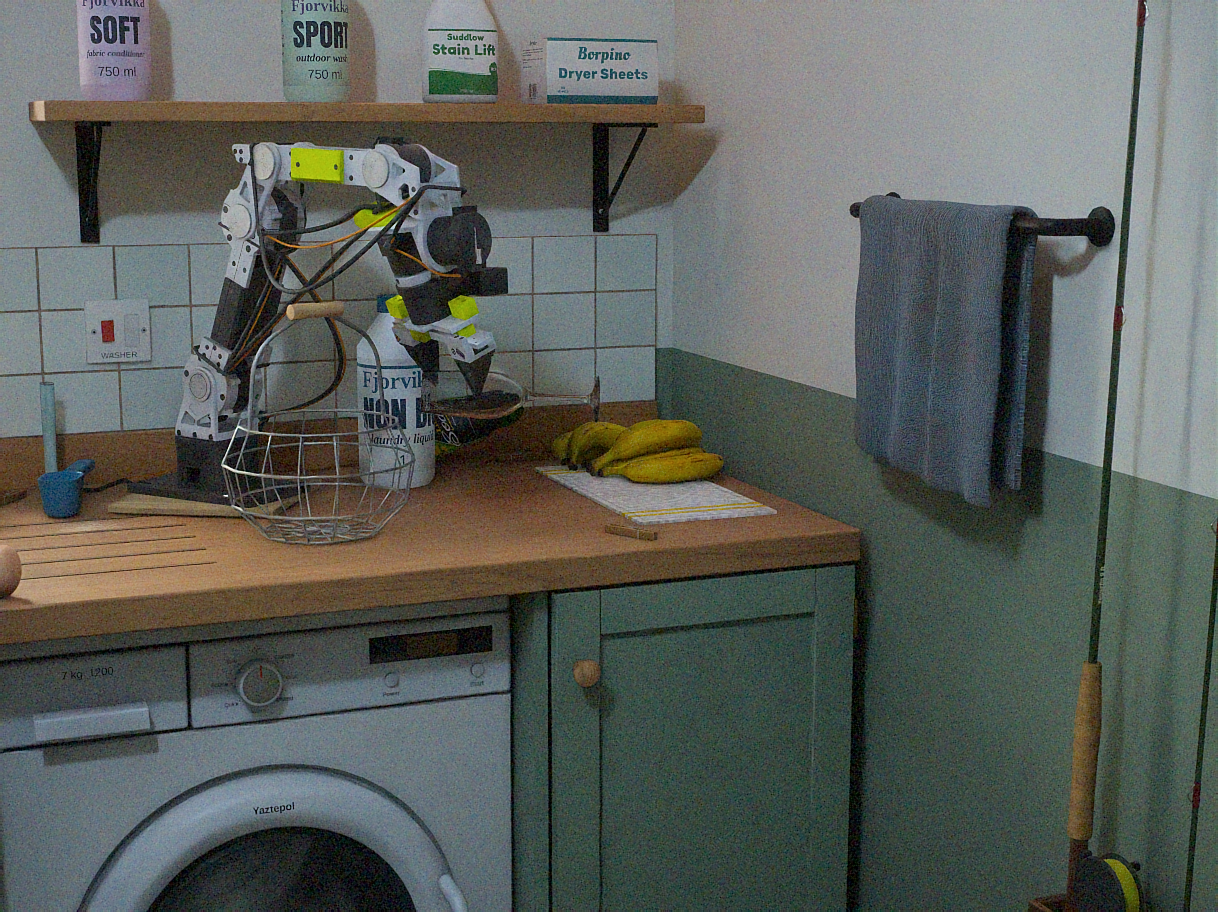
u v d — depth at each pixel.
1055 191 1.878
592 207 2.721
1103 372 1.823
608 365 2.764
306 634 2.080
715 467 2.524
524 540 2.170
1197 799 1.656
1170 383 1.730
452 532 2.212
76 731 1.971
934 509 2.134
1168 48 1.702
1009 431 1.908
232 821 2.036
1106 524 1.756
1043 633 1.947
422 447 2.475
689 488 2.462
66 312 2.452
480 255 2.094
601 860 2.188
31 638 1.878
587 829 2.165
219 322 2.298
